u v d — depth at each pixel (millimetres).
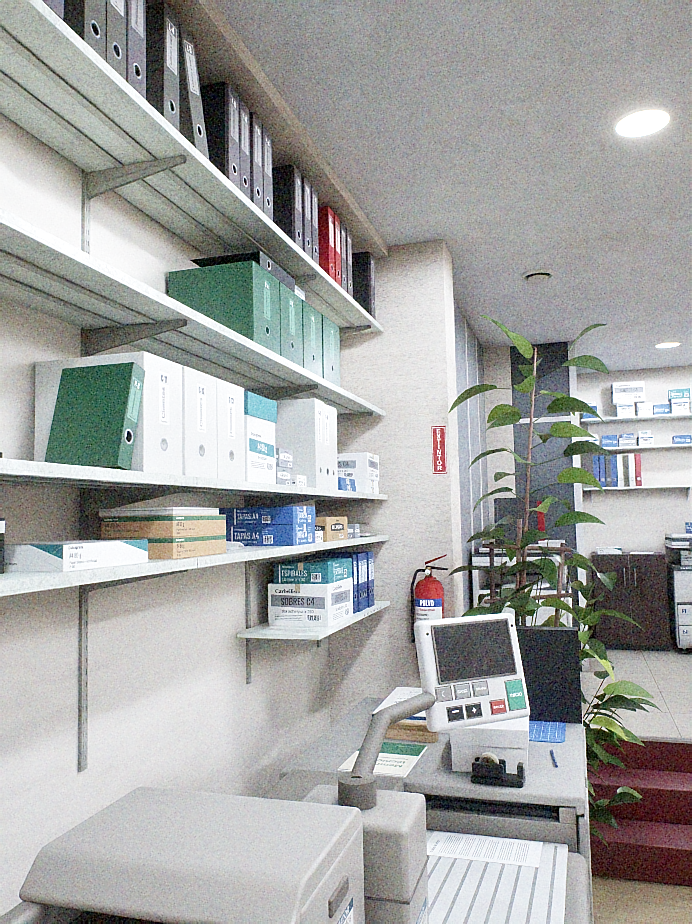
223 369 2607
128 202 2306
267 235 2582
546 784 2126
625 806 4026
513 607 3180
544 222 3717
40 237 1393
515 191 3353
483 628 1945
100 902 997
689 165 3136
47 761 1854
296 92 2537
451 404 3945
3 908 1695
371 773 1387
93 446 1666
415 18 2173
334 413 3175
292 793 2044
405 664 3818
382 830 1239
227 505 2872
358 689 3882
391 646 3846
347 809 1193
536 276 4464
